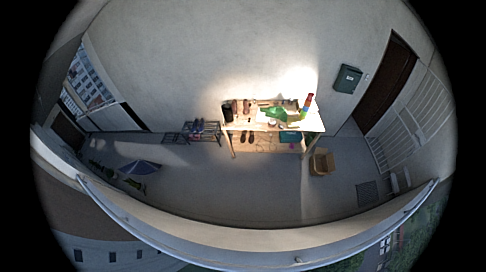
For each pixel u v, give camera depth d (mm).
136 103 1594
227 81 1305
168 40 854
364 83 991
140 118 1940
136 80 1217
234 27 802
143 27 657
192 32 822
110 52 743
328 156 1553
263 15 690
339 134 1994
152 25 672
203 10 650
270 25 762
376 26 382
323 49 844
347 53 788
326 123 1721
